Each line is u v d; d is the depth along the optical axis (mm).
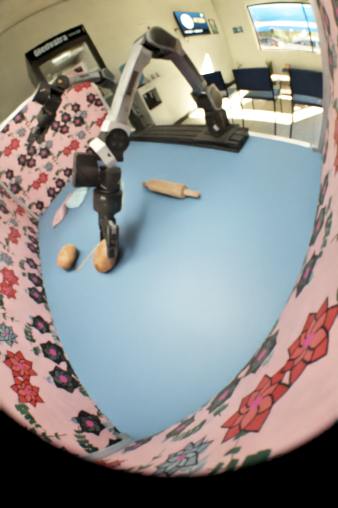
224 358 185
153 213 483
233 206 392
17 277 334
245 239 326
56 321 329
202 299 279
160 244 403
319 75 748
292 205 323
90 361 227
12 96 825
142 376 191
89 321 311
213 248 343
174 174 567
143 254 401
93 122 1035
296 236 276
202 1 1828
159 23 1643
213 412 73
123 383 180
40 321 278
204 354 202
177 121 2749
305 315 101
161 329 261
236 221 363
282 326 148
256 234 322
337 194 149
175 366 198
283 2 1031
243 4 1647
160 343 240
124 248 437
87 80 499
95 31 1136
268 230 315
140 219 488
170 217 448
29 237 623
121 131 300
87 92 904
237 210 381
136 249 420
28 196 809
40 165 832
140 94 1692
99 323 302
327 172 245
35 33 592
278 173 397
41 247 642
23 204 776
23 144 687
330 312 59
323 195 247
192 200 458
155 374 192
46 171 879
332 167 204
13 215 588
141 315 294
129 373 199
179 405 128
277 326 170
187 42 2186
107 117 292
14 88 799
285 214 319
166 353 222
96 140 317
